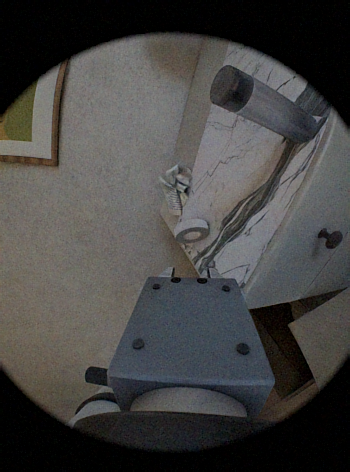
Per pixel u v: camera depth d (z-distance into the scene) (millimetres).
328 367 270
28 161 477
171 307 117
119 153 562
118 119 509
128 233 728
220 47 354
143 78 467
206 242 400
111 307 930
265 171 262
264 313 1033
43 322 845
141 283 901
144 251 800
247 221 294
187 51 452
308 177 203
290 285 358
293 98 211
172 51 443
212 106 391
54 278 732
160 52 438
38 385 1180
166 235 790
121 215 678
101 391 216
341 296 272
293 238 272
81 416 162
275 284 333
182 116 556
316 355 298
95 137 516
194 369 76
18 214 557
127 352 86
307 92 189
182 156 532
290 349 842
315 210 253
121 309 961
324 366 278
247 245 292
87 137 509
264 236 262
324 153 185
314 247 310
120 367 78
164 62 457
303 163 207
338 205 267
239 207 311
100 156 550
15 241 599
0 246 589
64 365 1107
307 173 204
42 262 677
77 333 964
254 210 281
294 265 319
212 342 90
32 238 615
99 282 817
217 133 373
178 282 145
